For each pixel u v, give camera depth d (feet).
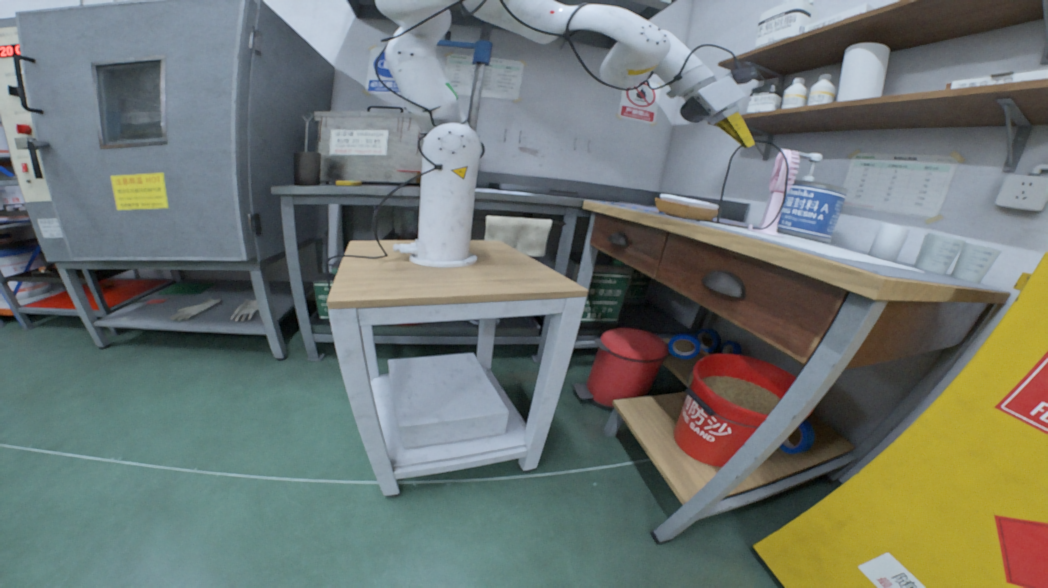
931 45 1.484
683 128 5.011
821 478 2.412
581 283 3.715
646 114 5.094
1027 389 0.671
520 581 1.562
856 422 2.373
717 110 1.402
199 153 2.212
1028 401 0.661
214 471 1.955
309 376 3.489
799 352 1.208
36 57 1.324
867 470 1.201
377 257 1.975
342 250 5.338
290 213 2.952
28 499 1.149
